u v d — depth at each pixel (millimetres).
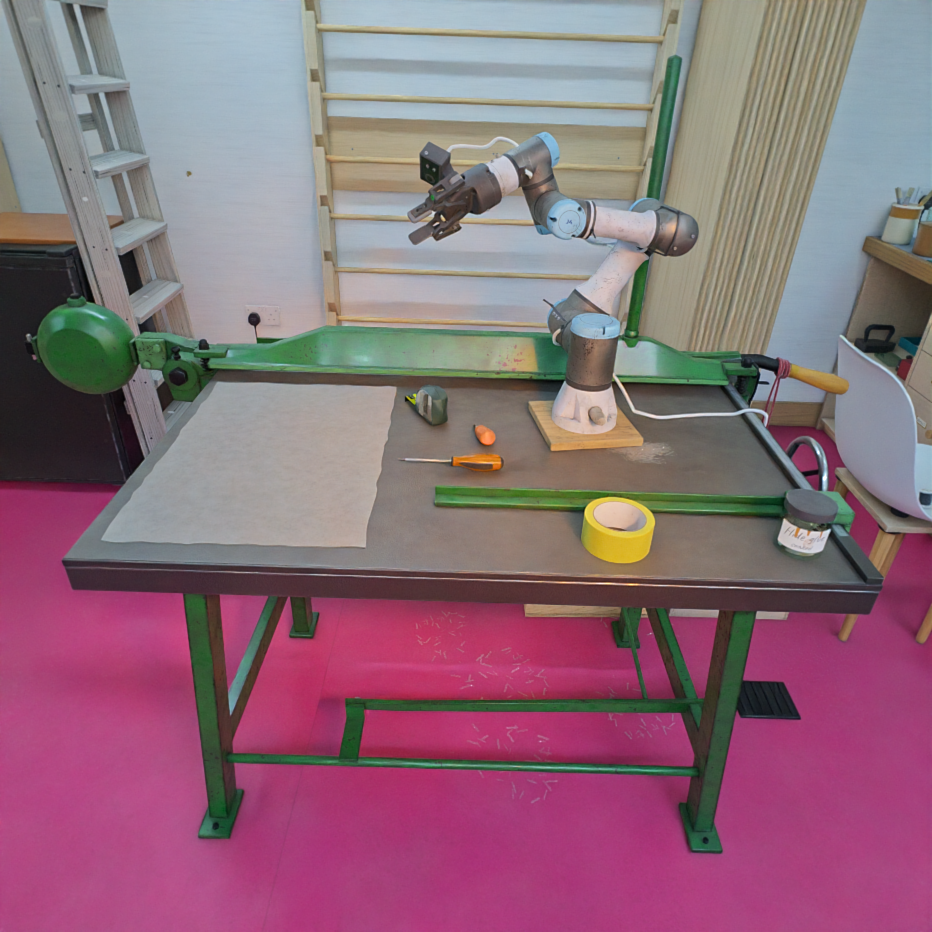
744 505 1127
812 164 2433
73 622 1976
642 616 2062
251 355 1525
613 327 1232
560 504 1113
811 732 1725
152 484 1142
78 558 975
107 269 2184
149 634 1945
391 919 1322
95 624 1972
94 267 2181
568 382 1306
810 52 2265
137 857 1409
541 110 2558
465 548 1022
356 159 2581
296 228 2789
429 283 2898
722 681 1260
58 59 1901
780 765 1640
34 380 2321
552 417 1355
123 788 1539
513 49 2459
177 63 2494
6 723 1676
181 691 1776
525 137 2588
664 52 2355
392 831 1472
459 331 1525
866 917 1351
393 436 1316
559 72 2494
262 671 1841
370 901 1349
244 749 1634
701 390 1546
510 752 1649
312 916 1322
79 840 1435
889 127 2573
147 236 2345
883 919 1349
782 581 979
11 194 2684
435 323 2908
